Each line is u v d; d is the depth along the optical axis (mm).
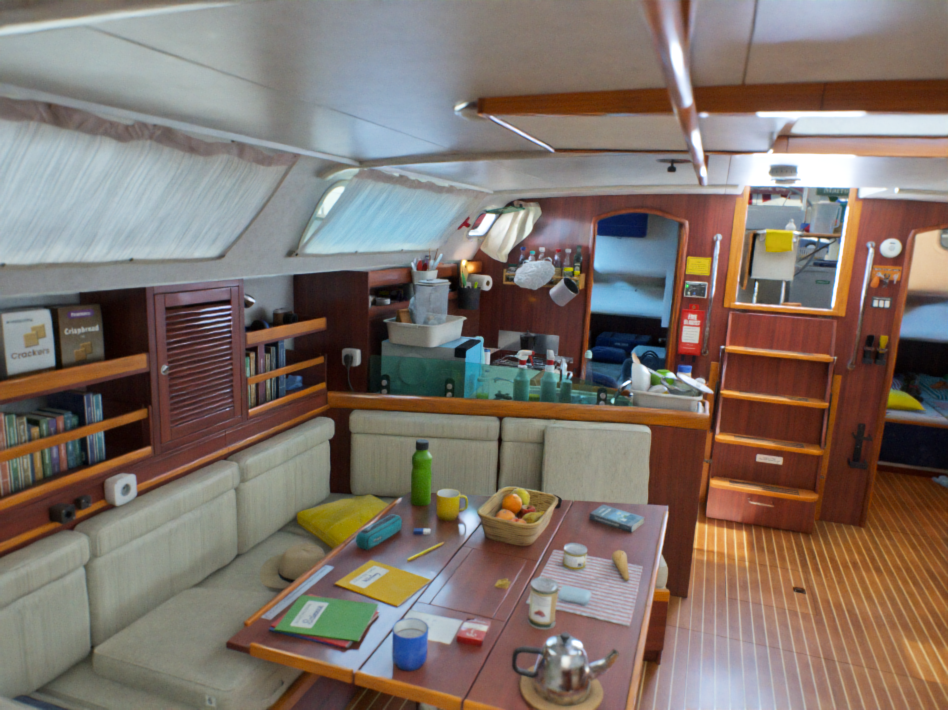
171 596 2291
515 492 2469
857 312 4155
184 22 915
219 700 1801
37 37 971
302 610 1811
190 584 2374
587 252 4602
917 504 4796
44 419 1982
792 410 4224
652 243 5227
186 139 1714
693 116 1034
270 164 2059
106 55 1067
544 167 2766
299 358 3282
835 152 1799
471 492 3270
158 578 2220
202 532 2401
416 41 1005
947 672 2903
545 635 1778
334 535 2751
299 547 2580
